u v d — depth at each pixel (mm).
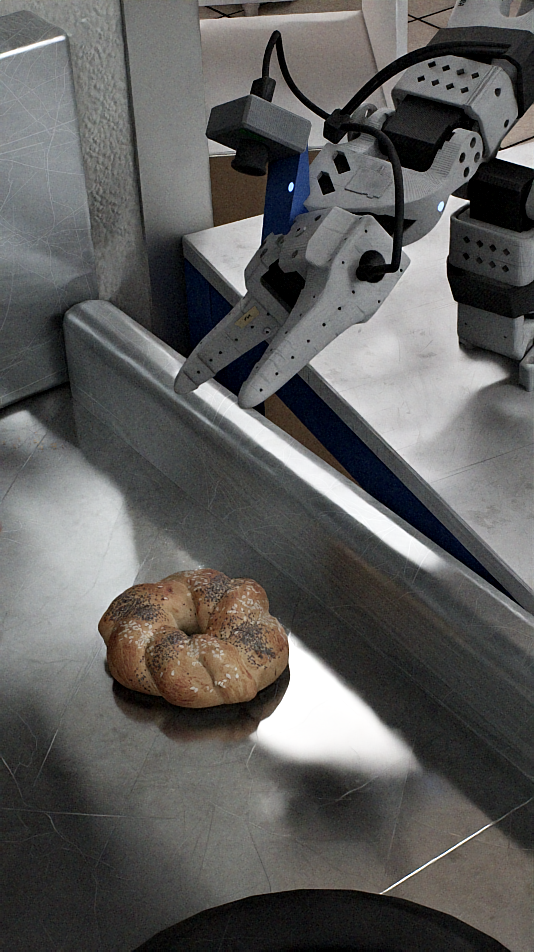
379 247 753
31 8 981
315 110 823
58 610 869
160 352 954
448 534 883
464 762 772
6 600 878
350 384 966
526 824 740
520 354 932
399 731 789
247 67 2086
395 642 815
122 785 769
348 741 785
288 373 745
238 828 745
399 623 805
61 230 984
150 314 1143
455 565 795
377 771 769
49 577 891
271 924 665
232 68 2085
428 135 794
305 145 782
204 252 1099
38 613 868
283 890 716
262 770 773
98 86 1033
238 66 2090
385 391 958
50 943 699
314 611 861
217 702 796
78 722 803
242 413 901
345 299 744
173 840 741
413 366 978
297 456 867
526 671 738
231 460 887
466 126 800
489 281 912
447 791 758
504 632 754
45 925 706
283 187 794
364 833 740
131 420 971
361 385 964
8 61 911
